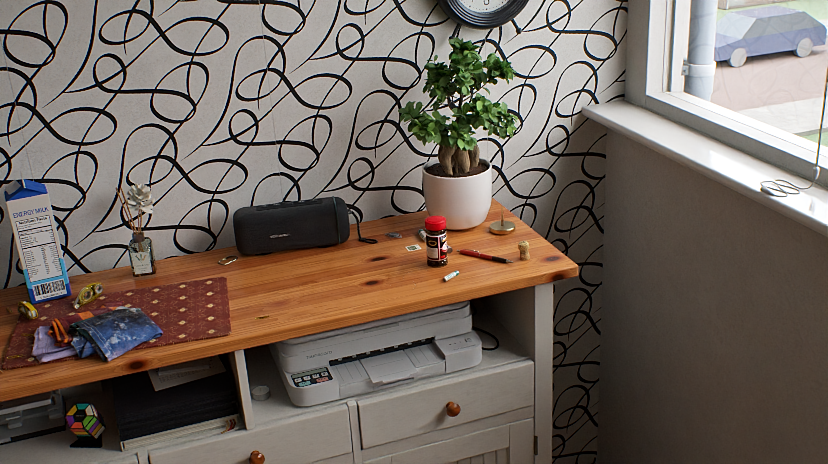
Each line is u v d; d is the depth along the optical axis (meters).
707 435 2.215
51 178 1.976
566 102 2.335
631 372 2.518
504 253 2.017
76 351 1.694
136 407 1.802
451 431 2.024
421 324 1.998
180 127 2.030
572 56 2.293
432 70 2.011
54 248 1.890
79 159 1.982
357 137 2.179
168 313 1.835
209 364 1.934
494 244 2.064
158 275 2.012
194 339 1.734
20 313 1.868
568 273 1.941
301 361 1.931
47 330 1.772
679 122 2.173
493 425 2.058
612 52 2.327
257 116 2.079
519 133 2.322
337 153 2.176
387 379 1.917
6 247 1.997
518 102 2.289
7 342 1.771
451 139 2.002
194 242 2.138
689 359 2.230
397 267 1.982
